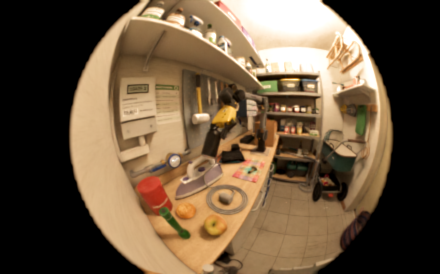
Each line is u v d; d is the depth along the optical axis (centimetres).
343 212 37.0
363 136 40.8
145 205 24.0
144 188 20.4
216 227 17.9
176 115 48.0
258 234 66.0
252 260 34.9
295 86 135.8
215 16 29.0
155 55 26.9
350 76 46.7
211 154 36.6
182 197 33.4
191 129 58.4
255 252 44.1
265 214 92.2
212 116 71.7
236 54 84.8
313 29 42.0
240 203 32.4
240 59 63.7
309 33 55.3
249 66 85.4
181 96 49.0
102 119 8.9
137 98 24.7
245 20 66.8
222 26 40.4
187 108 52.0
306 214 72.1
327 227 36.2
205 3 15.7
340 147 92.0
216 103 68.5
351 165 50.4
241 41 60.8
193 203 31.8
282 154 145.5
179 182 44.3
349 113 66.6
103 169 5.8
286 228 64.3
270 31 83.6
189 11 19.6
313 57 96.1
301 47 100.7
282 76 126.4
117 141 20.7
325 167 129.7
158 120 39.2
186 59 40.5
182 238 15.5
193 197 35.1
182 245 13.2
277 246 45.1
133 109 24.1
